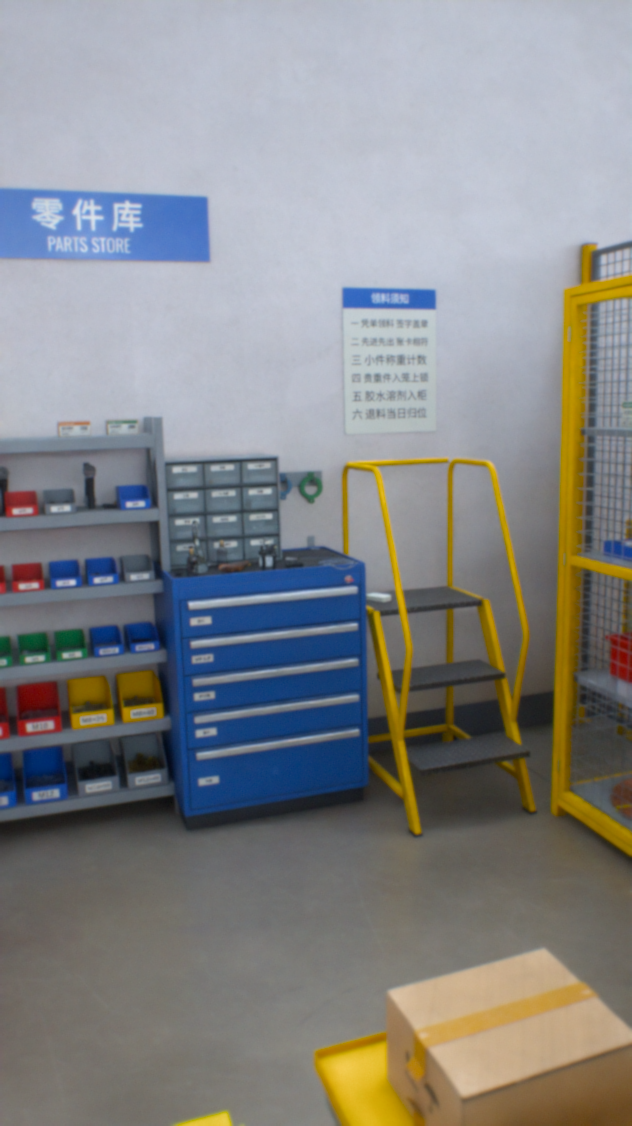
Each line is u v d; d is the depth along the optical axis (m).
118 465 3.411
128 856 3.081
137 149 3.246
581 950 2.481
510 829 3.210
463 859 3.007
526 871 2.917
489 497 3.962
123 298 3.317
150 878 2.932
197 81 3.275
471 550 3.976
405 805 3.234
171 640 3.174
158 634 3.464
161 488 3.191
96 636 3.360
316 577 3.236
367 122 3.509
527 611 4.125
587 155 3.850
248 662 3.203
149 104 3.234
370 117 3.510
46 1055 2.115
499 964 1.763
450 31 3.559
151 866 3.010
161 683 3.497
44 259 3.204
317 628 3.233
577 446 3.028
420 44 3.527
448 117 3.615
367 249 3.595
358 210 3.556
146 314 3.354
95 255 3.256
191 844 3.159
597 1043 1.531
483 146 3.686
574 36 3.740
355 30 3.434
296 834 3.217
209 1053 2.116
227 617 3.150
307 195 3.479
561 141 3.799
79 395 3.322
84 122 3.172
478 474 3.926
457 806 3.408
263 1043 2.147
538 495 4.044
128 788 3.348
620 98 3.858
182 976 2.414
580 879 2.856
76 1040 2.167
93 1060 2.097
